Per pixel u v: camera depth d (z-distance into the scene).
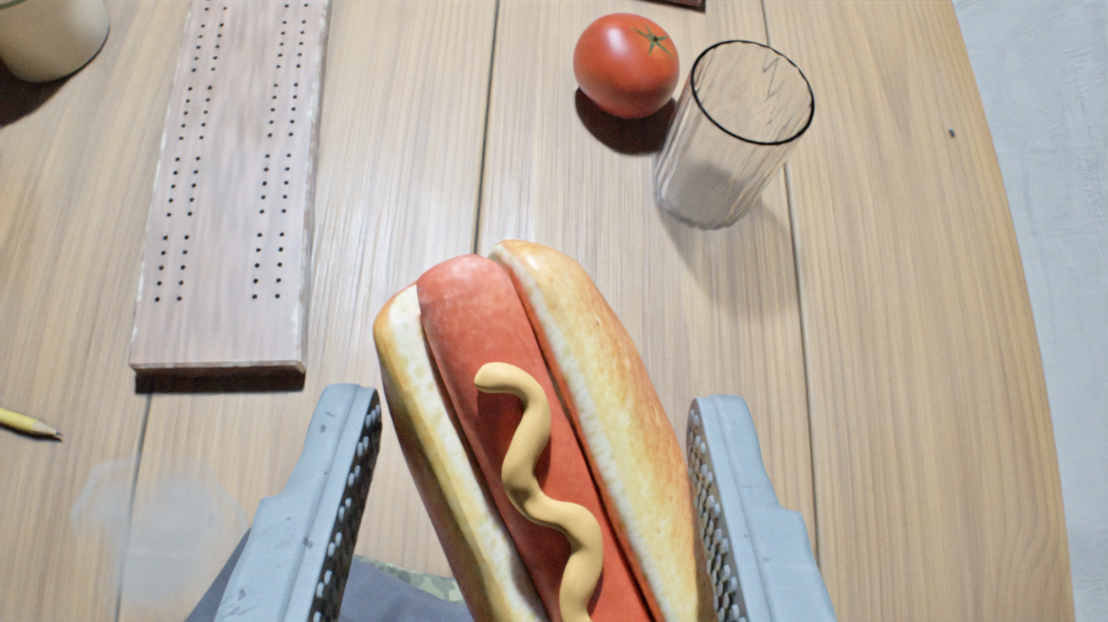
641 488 0.151
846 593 0.386
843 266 0.461
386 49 0.475
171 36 0.458
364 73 0.466
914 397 0.435
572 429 0.157
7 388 0.362
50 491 0.347
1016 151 0.855
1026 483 0.424
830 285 0.455
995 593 0.396
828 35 0.535
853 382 0.433
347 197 0.432
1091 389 0.757
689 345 0.427
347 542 0.134
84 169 0.416
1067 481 0.718
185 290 0.378
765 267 0.453
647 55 0.429
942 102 0.528
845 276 0.459
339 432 0.144
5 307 0.378
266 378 0.387
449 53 0.480
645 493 0.151
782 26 0.531
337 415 0.147
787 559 0.123
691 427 0.164
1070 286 0.803
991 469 0.424
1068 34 0.804
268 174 0.409
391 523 0.369
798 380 0.428
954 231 0.485
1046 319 0.806
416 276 0.420
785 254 0.458
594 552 0.146
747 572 0.121
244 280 0.384
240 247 0.391
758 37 0.523
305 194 0.407
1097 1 0.771
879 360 0.441
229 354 0.369
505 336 0.139
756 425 0.415
